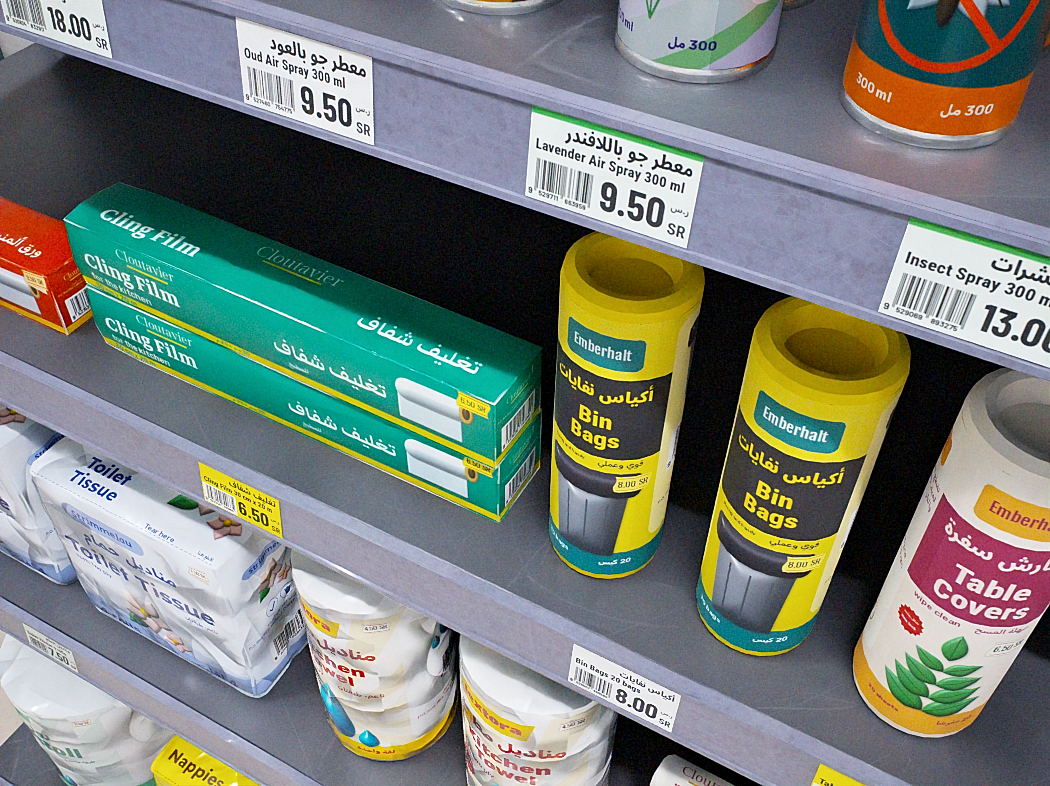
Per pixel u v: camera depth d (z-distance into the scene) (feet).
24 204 2.732
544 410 2.230
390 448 2.036
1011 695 1.773
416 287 2.515
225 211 2.723
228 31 1.318
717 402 2.254
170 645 3.024
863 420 1.395
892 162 1.072
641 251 1.597
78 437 2.320
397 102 1.248
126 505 2.659
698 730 1.805
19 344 2.354
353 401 1.986
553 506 1.882
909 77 1.054
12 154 2.896
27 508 2.971
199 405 2.227
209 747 3.001
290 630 2.973
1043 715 1.748
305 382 2.032
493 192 1.243
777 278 1.126
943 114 1.064
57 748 3.953
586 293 1.491
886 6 1.040
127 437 2.219
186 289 2.039
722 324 2.434
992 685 1.614
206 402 2.234
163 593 2.774
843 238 1.065
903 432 2.199
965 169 1.064
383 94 1.252
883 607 1.632
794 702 1.758
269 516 2.108
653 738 2.932
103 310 2.265
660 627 1.857
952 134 1.078
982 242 0.997
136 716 3.928
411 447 1.998
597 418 1.626
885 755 1.694
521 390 1.852
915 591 1.525
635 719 1.866
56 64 3.255
